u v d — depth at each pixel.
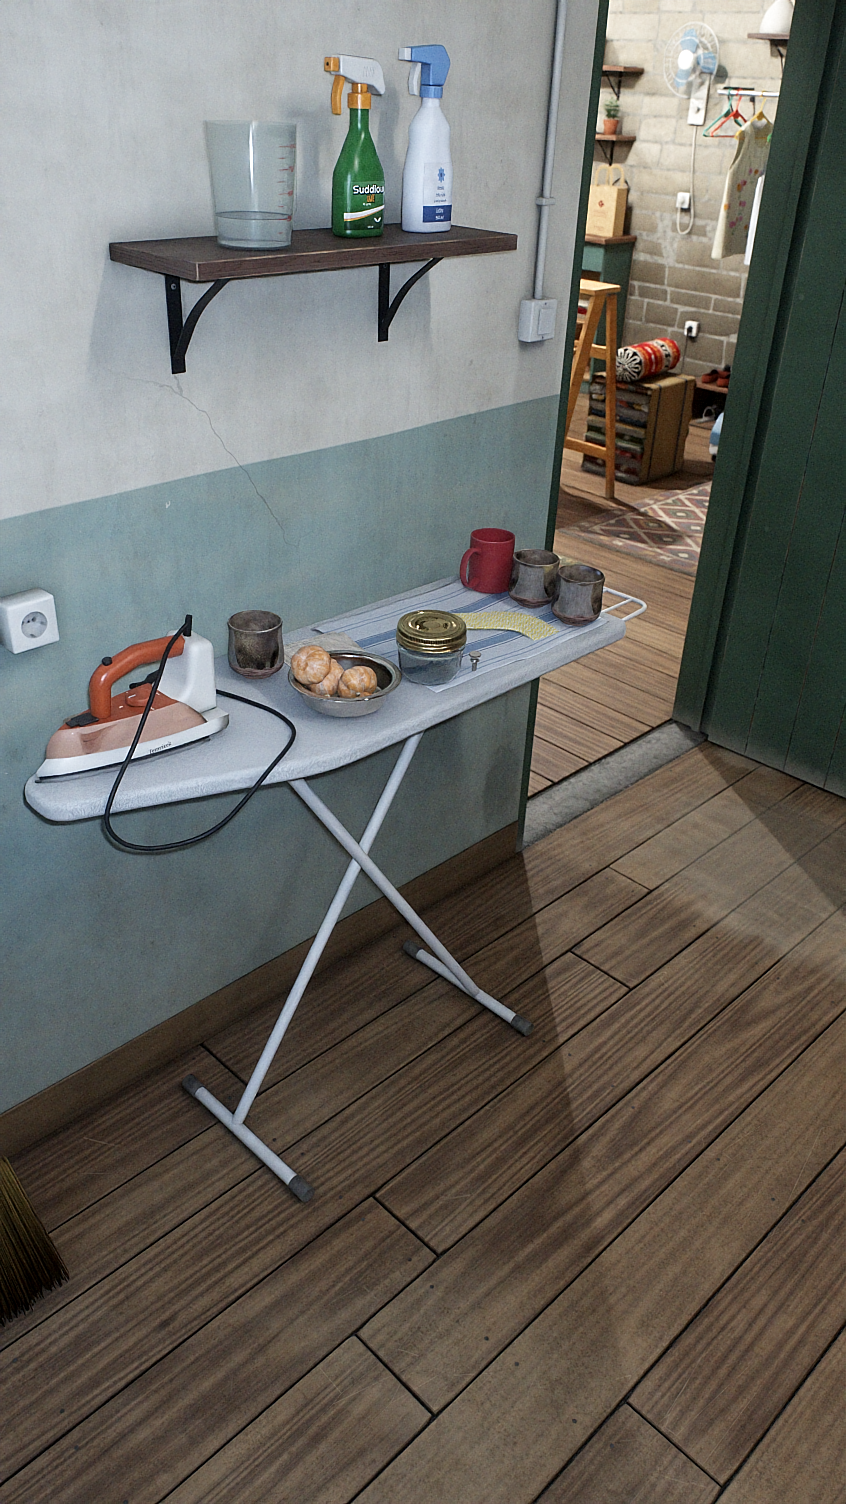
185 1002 2.221
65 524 1.634
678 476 5.750
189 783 1.507
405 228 1.740
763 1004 2.463
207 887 2.137
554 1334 1.798
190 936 2.157
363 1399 1.699
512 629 1.943
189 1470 1.603
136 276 1.563
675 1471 1.627
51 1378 1.707
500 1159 2.084
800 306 2.781
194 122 1.537
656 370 5.475
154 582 1.783
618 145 6.734
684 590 4.458
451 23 1.769
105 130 1.457
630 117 6.620
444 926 2.646
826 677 3.086
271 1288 1.847
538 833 2.993
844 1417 1.702
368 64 1.565
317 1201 1.992
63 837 1.851
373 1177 2.039
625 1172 2.070
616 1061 2.303
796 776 3.260
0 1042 1.927
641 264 6.890
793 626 3.099
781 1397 1.725
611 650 3.963
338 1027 2.355
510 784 2.753
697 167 6.439
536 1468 1.624
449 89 1.815
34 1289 1.800
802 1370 1.763
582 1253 1.924
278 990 2.412
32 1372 1.714
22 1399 1.679
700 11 6.134
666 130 6.494
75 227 1.478
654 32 6.349
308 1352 1.757
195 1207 1.972
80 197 1.467
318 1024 2.360
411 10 1.709
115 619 1.758
